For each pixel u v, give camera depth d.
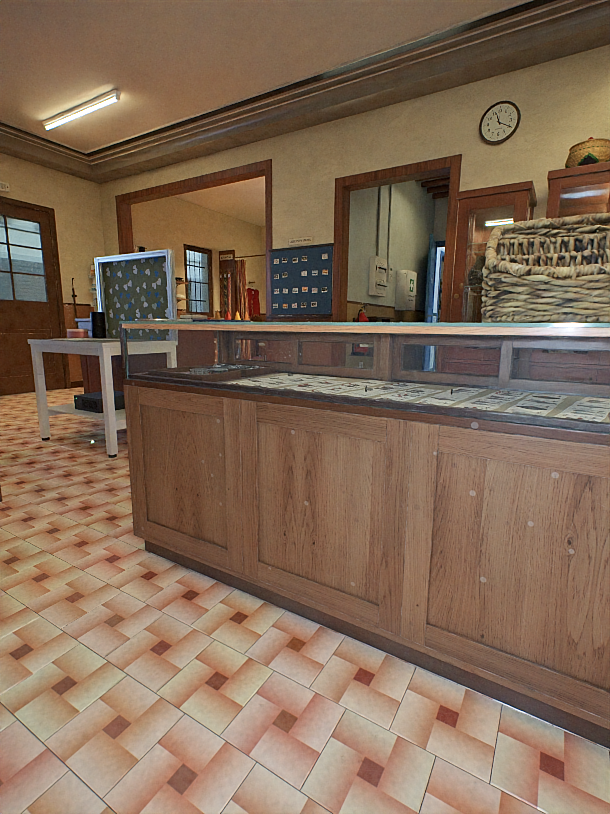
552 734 0.895
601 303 0.851
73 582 1.400
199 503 1.369
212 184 4.795
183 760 0.832
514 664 0.909
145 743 0.866
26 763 0.826
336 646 1.131
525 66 3.048
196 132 4.357
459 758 0.842
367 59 3.220
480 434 0.874
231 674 1.037
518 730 0.903
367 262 4.632
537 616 0.877
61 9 2.772
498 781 0.801
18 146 4.633
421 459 0.948
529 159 3.132
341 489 1.079
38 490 2.169
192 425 1.331
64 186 5.298
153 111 4.063
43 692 0.983
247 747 0.859
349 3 2.687
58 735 0.881
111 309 3.385
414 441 0.950
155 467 1.459
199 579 1.422
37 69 3.425
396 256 5.376
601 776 0.813
